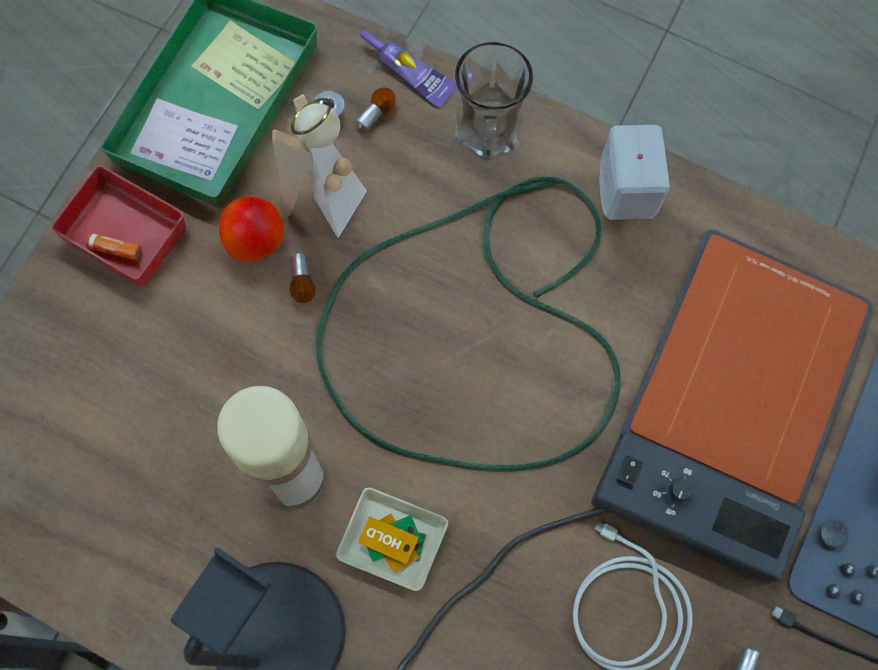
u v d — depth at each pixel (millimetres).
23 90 1886
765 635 877
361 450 927
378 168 1007
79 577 894
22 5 1942
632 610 885
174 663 873
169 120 1020
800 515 874
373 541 893
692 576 893
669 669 870
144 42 1913
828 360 939
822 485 915
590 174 1004
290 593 883
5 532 906
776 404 927
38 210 1815
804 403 927
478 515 910
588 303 966
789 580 888
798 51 1904
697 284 960
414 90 1032
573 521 902
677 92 1877
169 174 1005
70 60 1904
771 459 912
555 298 968
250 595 621
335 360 951
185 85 1034
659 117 1862
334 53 1045
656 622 882
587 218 991
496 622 883
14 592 890
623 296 968
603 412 936
